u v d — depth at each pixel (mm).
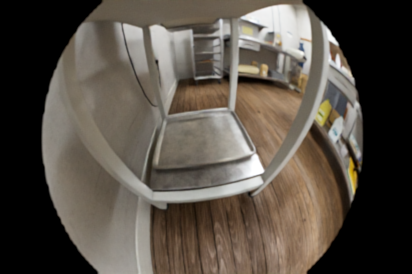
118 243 143
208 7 203
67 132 76
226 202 481
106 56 183
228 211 446
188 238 358
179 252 300
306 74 1565
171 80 1437
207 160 383
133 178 246
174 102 1319
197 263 258
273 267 140
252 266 199
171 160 418
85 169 137
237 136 490
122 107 358
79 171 111
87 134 100
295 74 1612
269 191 480
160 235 358
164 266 226
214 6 192
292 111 1092
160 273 185
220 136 497
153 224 396
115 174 182
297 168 533
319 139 678
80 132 87
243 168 383
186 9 210
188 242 343
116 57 248
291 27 925
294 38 1181
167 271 205
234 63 489
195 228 396
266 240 289
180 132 535
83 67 89
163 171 395
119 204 251
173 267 230
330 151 513
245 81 1944
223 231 375
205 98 1329
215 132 518
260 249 262
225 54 1914
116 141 313
